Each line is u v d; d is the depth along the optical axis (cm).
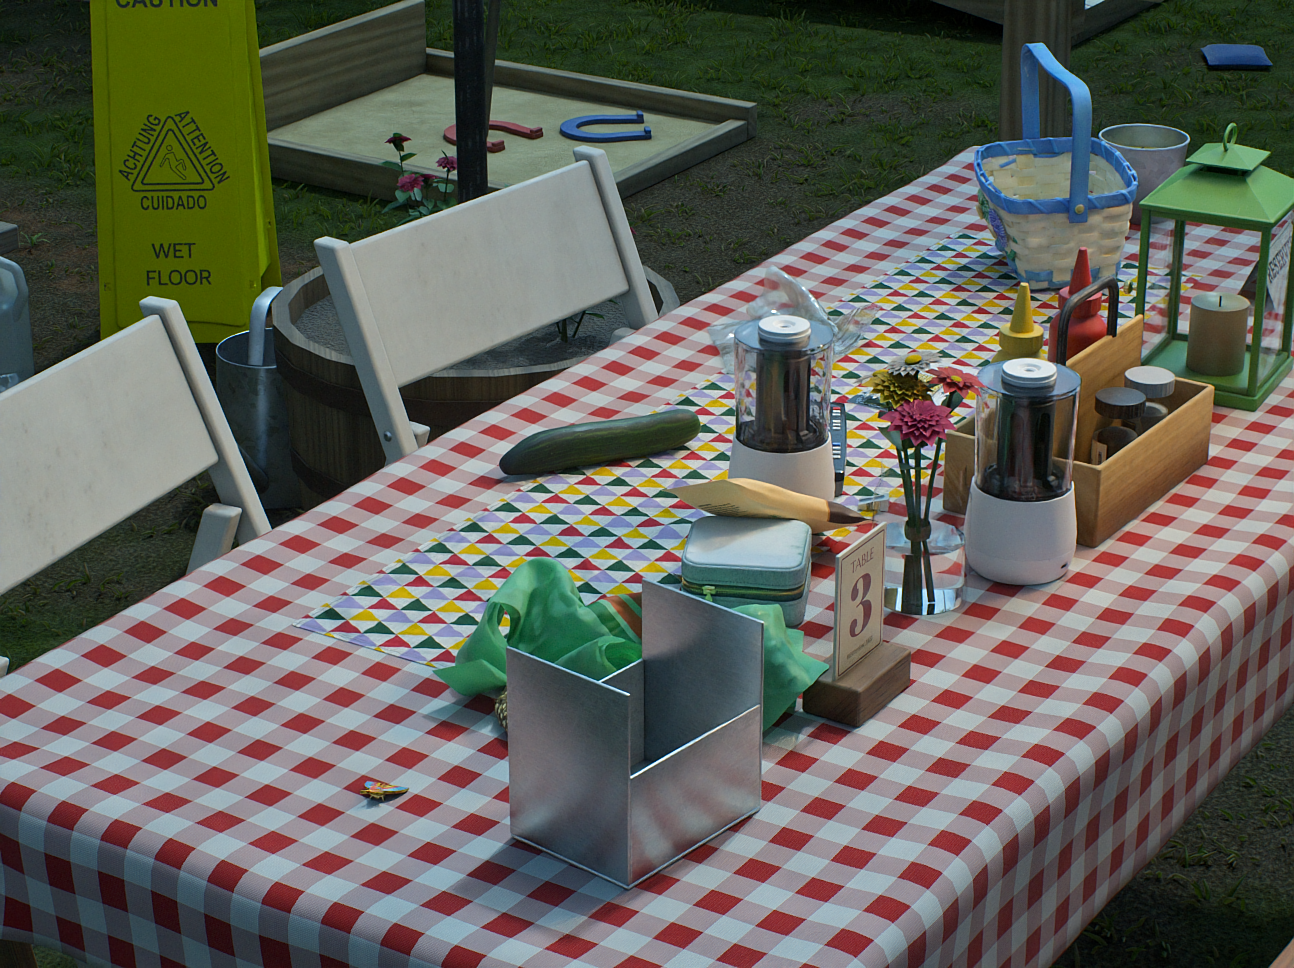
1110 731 213.0
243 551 242.0
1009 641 226.7
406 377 305.6
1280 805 350.1
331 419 380.6
